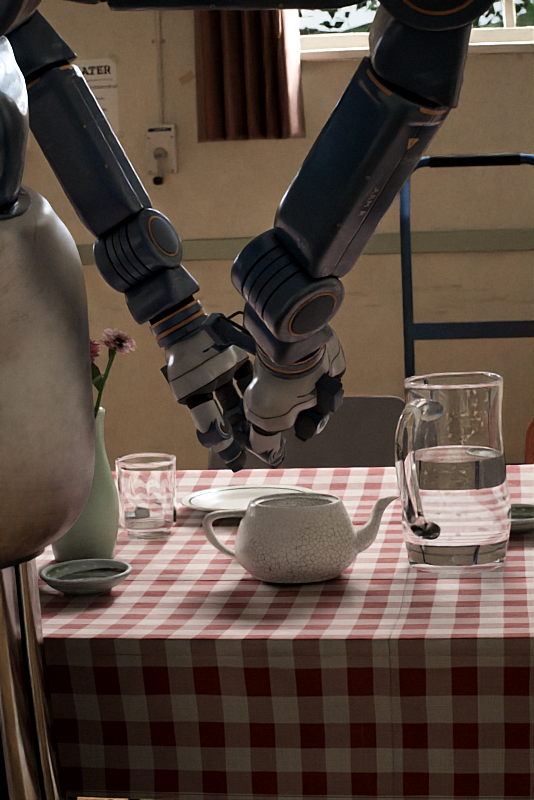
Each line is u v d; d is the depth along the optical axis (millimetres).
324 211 1200
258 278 1255
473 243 3992
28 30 1598
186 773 1450
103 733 1456
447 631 1419
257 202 4075
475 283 4024
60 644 1425
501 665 1375
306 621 1499
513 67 3929
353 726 1417
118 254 1623
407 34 1103
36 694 1263
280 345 1297
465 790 1411
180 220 4111
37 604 1272
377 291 4064
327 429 2660
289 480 2155
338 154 1183
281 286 1243
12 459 1164
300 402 1377
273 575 1631
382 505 1675
